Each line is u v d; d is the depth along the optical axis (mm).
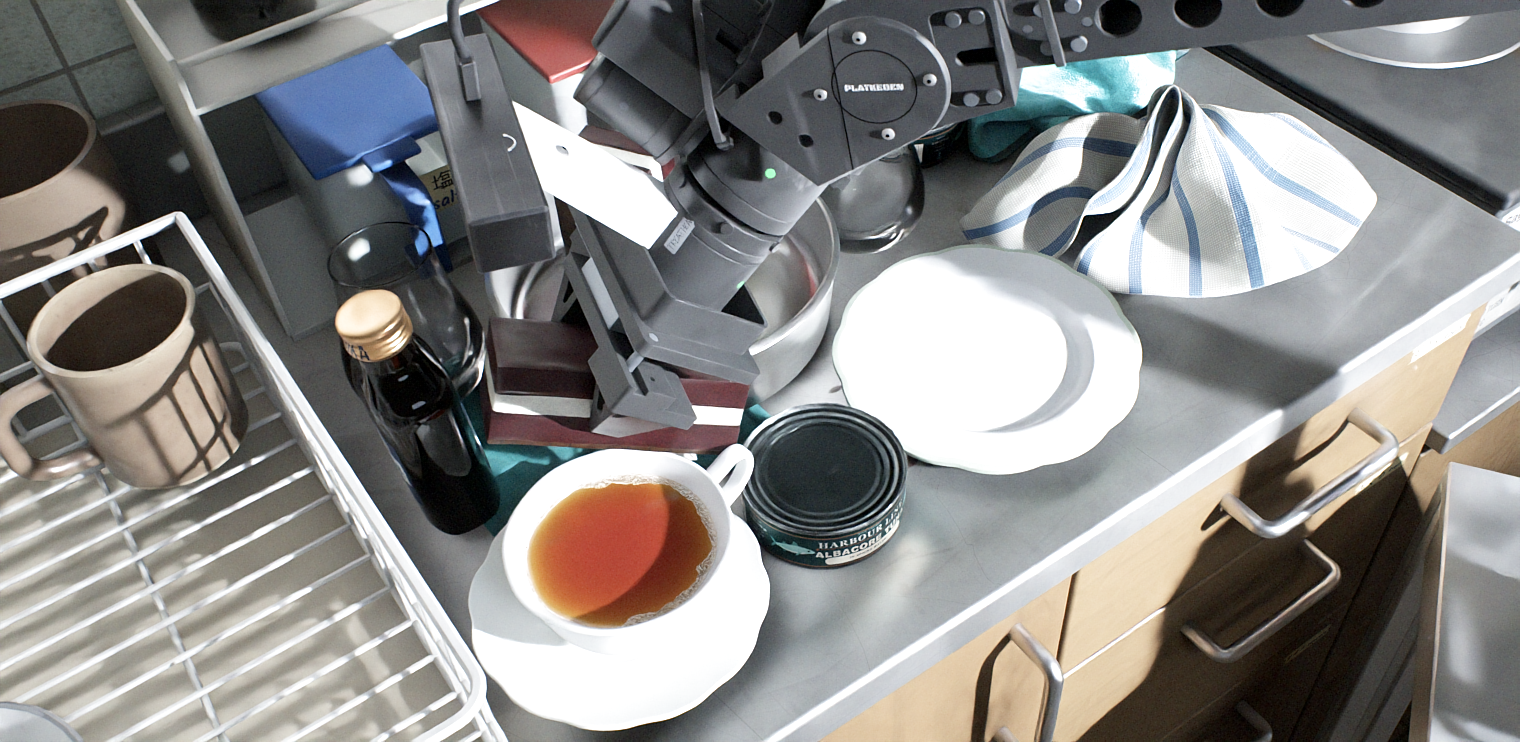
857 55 493
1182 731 1030
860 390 738
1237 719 1102
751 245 587
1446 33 962
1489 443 1043
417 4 749
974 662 719
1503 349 994
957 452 705
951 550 681
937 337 771
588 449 740
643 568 621
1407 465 954
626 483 655
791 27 547
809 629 654
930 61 487
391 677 620
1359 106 911
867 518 659
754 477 681
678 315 581
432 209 776
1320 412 793
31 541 714
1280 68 948
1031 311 779
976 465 698
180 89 681
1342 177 839
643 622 590
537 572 622
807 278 805
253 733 628
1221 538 824
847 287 818
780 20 545
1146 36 488
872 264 830
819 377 768
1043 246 823
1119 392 724
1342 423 826
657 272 581
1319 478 863
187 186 881
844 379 743
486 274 757
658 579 617
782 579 674
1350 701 1056
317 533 707
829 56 496
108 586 691
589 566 623
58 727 546
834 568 675
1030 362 753
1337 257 811
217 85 705
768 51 531
